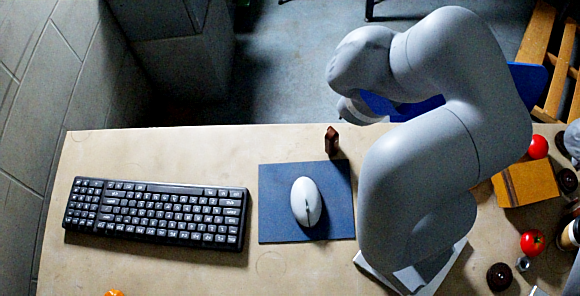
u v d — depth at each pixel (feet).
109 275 2.541
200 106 5.989
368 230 1.313
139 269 2.552
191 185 2.749
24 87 2.792
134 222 2.621
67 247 2.649
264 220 2.637
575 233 2.070
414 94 1.412
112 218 2.645
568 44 5.616
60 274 2.557
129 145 2.983
